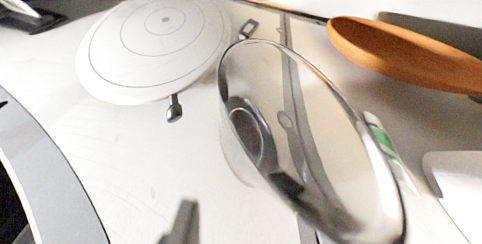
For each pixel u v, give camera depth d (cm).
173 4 33.9
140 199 14.1
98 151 16.3
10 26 30.5
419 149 18.2
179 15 30.2
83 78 19.2
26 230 15.6
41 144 17.2
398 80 21.7
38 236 13.8
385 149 16.8
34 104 20.1
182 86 18.0
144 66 20.2
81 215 14.0
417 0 29.3
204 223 13.3
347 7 33.9
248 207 13.9
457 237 15.0
